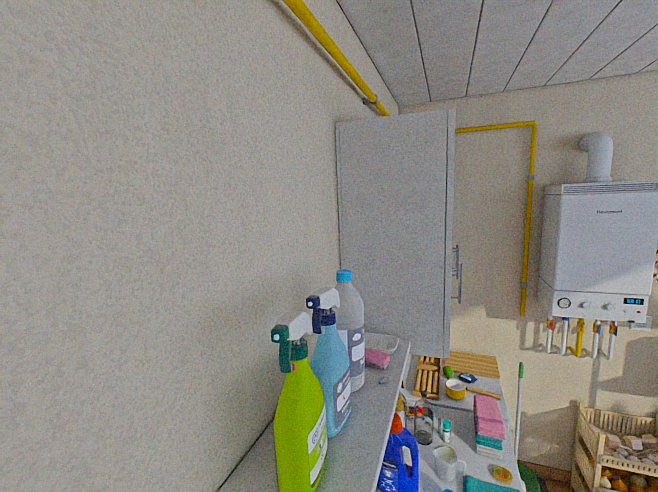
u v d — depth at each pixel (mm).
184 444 399
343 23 954
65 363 272
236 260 491
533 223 1845
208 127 428
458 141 1907
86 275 287
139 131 333
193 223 406
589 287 1549
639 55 1356
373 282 937
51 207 260
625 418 1833
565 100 1692
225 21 456
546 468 2050
